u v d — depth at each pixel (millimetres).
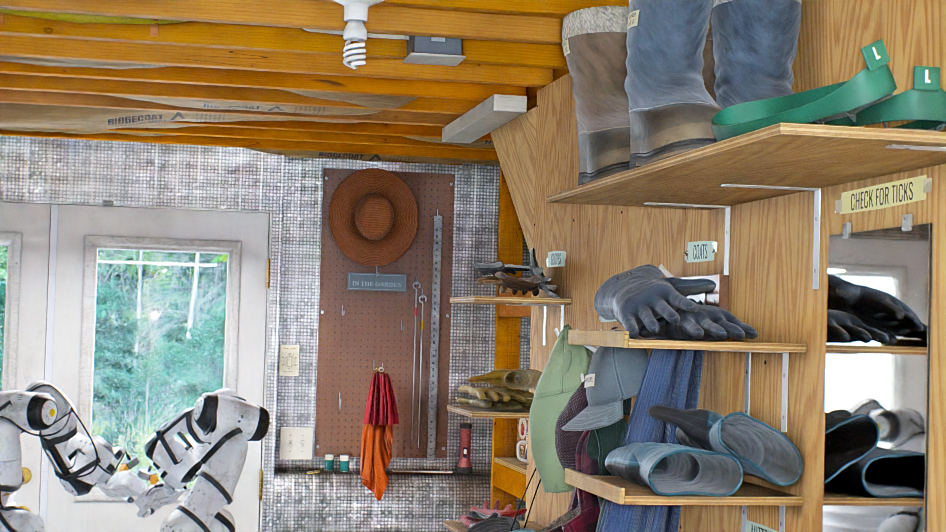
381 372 5934
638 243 3273
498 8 3170
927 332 2031
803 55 2466
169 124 5298
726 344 2387
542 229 4089
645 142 2283
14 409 4407
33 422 4395
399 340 6112
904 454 2080
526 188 4291
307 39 3706
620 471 2540
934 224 2032
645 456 2461
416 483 5985
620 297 2529
